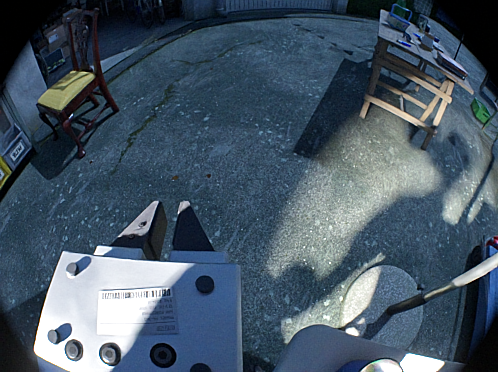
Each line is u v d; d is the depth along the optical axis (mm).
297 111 1719
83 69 1351
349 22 3489
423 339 875
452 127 1856
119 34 3005
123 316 65
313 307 1016
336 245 1179
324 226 1234
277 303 1028
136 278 76
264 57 2209
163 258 1123
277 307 1018
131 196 1303
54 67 2479
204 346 61
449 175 1475
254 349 915
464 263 1085
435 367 256
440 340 850
